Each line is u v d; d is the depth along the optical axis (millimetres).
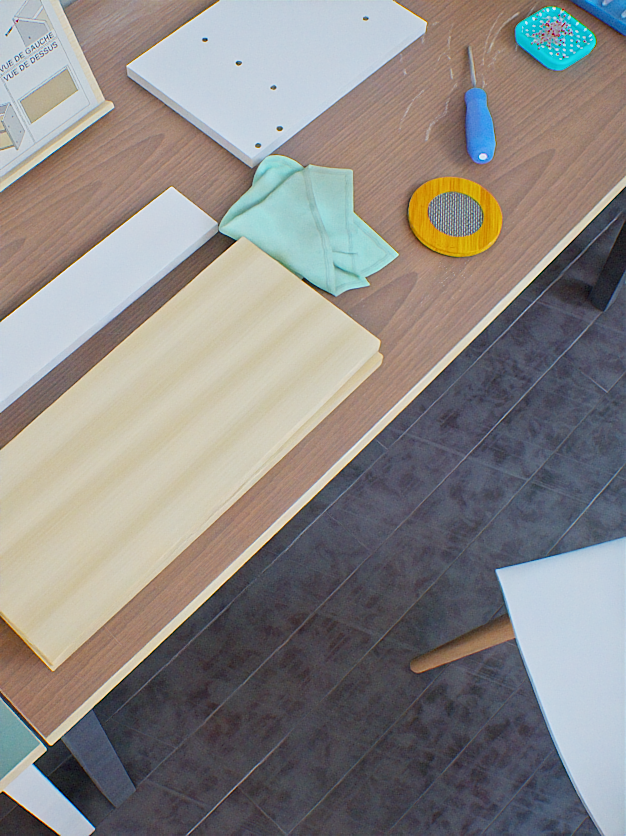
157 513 989
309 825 1599
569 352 1967
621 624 1273
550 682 1235
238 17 1300
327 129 1235
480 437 1892
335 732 1664
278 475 1039
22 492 1001
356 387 1078
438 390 1937
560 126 1233
